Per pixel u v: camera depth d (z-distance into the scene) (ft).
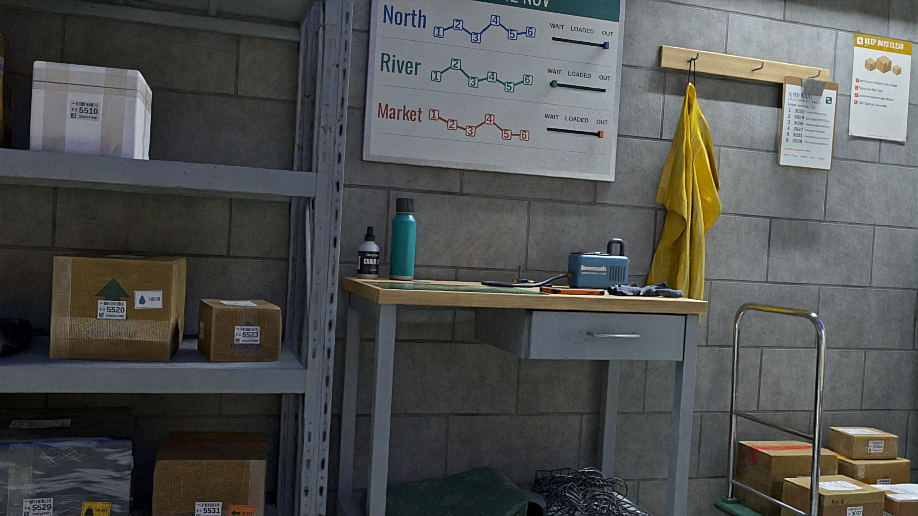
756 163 9.577
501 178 8.655
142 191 7.466
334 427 8.249
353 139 8.177
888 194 10.168
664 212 9.246
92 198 7.495
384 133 8.218
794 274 9.804
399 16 8.210
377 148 8.204
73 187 7.299
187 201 7.740
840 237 9.980
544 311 7.111
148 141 7.040
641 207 9.158
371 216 8.265
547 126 8.732
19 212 7.322
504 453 8.804
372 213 8.267
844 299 10.039
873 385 10.231
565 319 7.172
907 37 10.150
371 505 6.740
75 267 6.212
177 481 6.502
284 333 7.966
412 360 8.457
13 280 7.332
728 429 9.626
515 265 8.745
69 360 6.189
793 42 9.656
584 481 9.101
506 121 8.593
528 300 6.998
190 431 7.421
